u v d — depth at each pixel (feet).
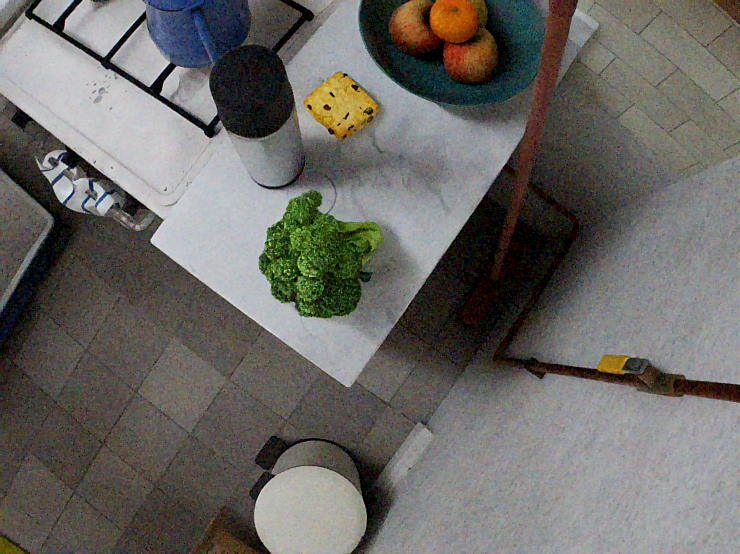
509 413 3.406
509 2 2.320
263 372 5.195
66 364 5.136
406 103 2.440
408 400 5.214
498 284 4.932
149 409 5.134
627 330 2.575
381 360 5.234
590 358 2.798
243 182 2.393
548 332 3.706
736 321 1.706
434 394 5.225
